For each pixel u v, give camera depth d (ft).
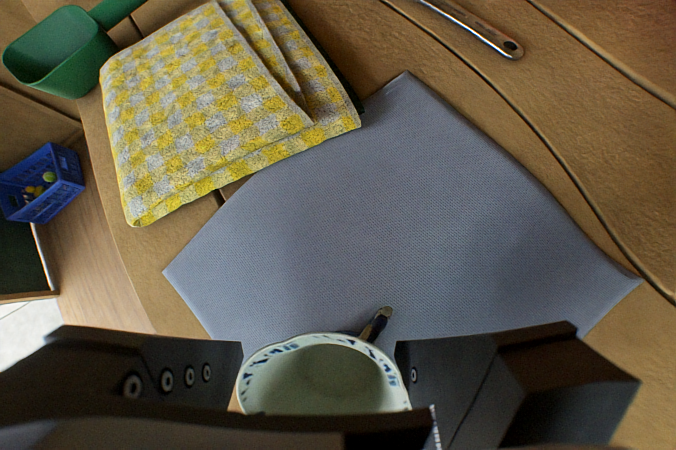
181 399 0.217
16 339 4.006
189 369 0.244
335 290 0.614
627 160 0.561
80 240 4.092
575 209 0.567
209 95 0.646
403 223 0.617
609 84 0.596
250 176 0.686
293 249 0.639
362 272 0.613
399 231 0.615
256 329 0.620
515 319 0.548
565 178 0.581
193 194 0.650
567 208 0.571
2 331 4.072
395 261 0.607
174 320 0.659
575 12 0.641
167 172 0.622
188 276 0.661
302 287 0.625
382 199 0.630
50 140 4.268
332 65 0.689
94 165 0.784
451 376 0.250
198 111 0.642
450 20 0.674
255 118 0.612
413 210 0.618
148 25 0.871
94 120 0.823
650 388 0.484
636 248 0.528
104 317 3.795
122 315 3.748
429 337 0.572
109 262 3.917
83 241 4.076
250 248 0.651
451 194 0.611
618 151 0.567
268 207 0.659
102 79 0.742
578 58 0.619
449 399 0.243
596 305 0.517
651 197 0.540
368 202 0.633
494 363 0.184
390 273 0.605
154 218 0.671
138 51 0.733
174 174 0.615
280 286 0.631
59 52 0.813
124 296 3.787
